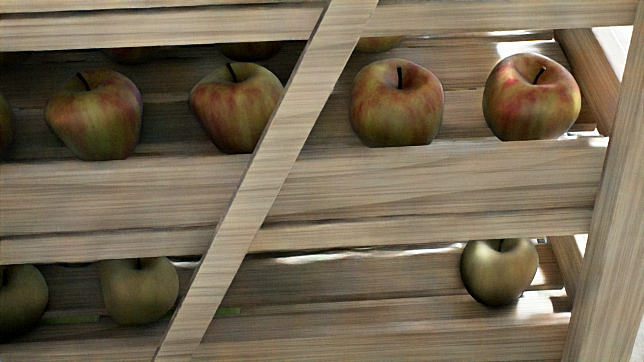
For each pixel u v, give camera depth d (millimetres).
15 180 666
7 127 724
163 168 669
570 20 617
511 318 794
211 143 764
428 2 604
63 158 1020
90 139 712
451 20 611
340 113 788
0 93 729
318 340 782
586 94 802
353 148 754
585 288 737
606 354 759
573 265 858
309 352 790
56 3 589
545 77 734
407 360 804
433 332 786
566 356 793
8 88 816
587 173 697
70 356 774
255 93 713
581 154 686
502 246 851
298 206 697
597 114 779
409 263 903
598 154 687
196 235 703
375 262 904
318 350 789
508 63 732
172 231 702
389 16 607
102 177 670
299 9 600
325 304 1097
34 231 694
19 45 601
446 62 842
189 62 844
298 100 600
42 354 770
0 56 815
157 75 830
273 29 607
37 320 827
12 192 672
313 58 583
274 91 722
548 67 735
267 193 642
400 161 679
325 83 594
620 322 738
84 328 846
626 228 680
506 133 734
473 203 707
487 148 683
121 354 776
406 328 786
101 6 592
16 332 821
